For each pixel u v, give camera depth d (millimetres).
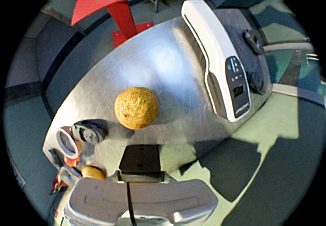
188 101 180
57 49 600
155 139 194
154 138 193
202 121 195
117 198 80
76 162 192
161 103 175
